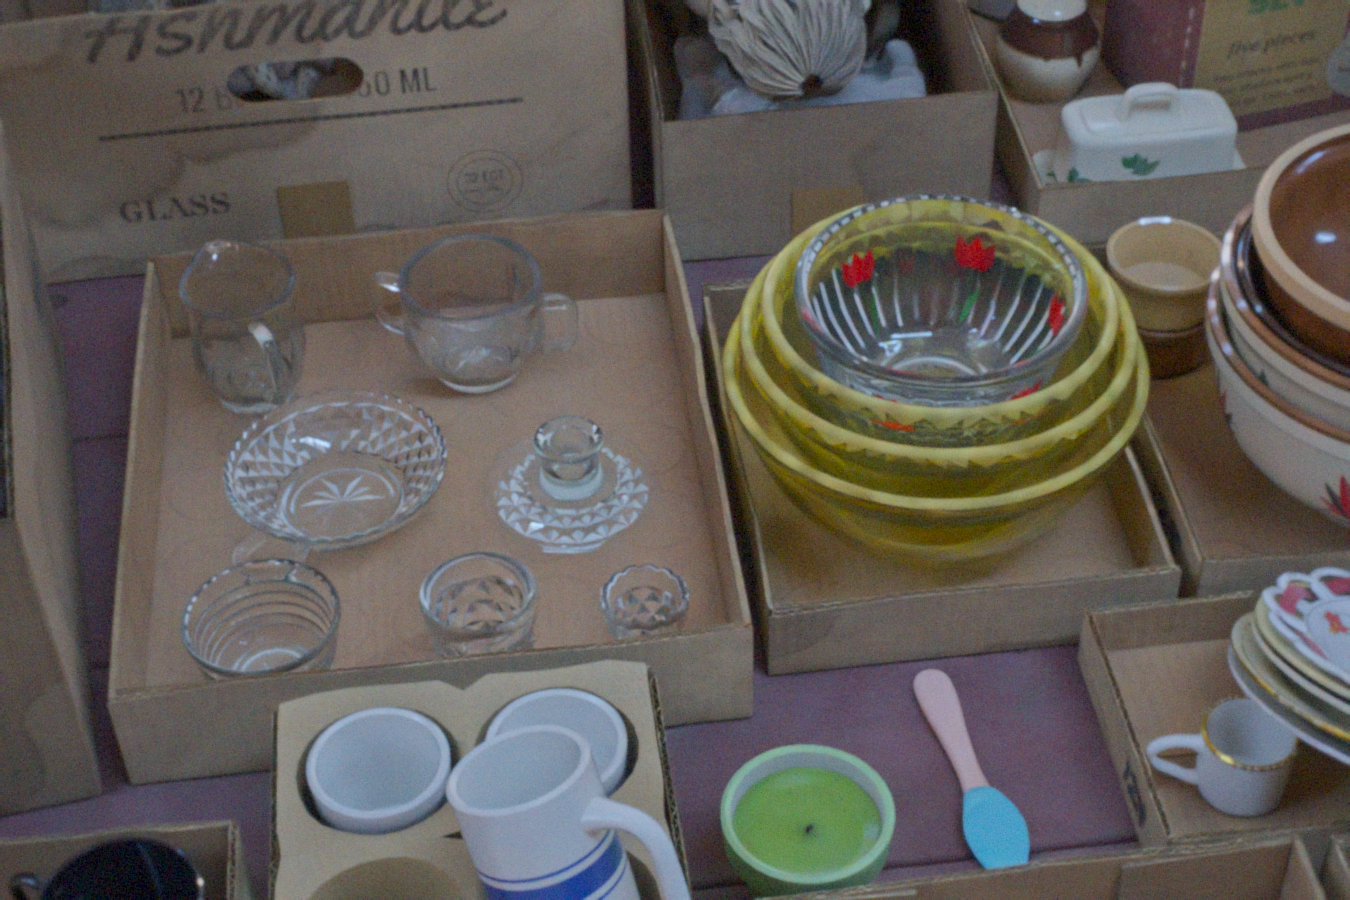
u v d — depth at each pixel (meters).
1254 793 1.132
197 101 1.443
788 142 1.465
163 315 1.444
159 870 1.082
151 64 1.420
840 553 1.307
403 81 1.453
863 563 1.300
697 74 1.561
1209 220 1.526
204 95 1.441
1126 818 1.162
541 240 1.453
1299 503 1.328
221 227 1.512
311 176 1.493
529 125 1.489
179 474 1.373
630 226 1.454
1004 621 1.232
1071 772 1.186
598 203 1.540
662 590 1.288
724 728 1.215
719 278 1.512
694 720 1.214
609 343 1.457
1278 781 1.130
